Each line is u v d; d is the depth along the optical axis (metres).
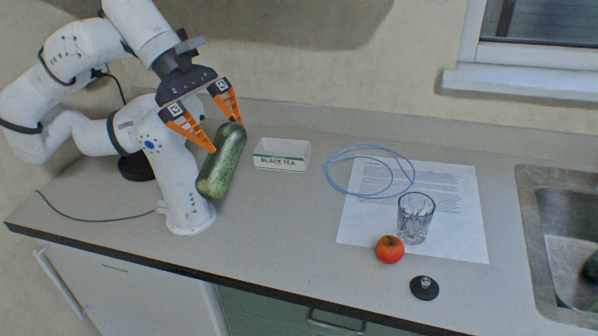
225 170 0.676
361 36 1.086
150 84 1.422
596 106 1.008
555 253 1.056
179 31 0.610
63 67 0.667
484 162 1.127
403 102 1.168
